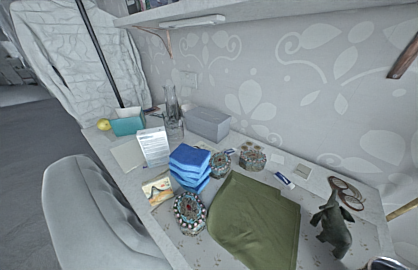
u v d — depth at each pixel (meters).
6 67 4.274
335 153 0.470
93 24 0.717
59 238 0.258
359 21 0.317
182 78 0.809
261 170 0.479
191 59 0.707
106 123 0.668
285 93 0.489
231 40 0.530
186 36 0.662
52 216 0.283
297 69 0.435
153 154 0.457
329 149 0.477
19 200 1.123
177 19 0.453
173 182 0.434
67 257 0.240
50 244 0.877
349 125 0.413
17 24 0.554
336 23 0.341
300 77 0.439
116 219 0.299
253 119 0.624
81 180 0.349
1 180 1.287
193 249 0.291
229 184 0.422
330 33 0.355
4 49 4.138
